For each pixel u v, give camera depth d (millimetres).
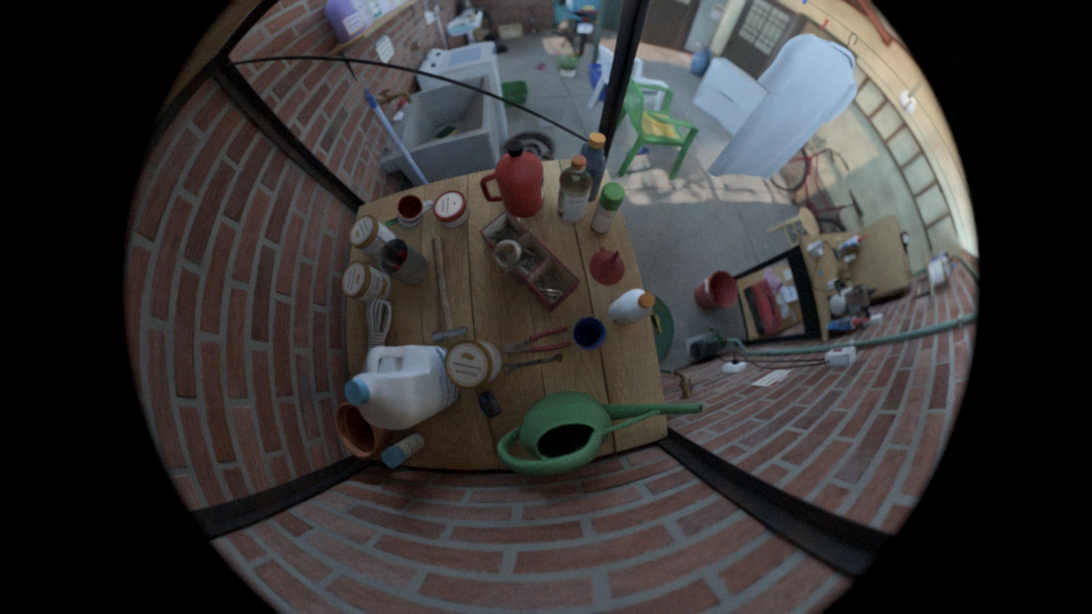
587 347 548
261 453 165
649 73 2432
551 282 615
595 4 1465
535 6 2303
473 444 533
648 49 2743
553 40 2707
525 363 589
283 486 170
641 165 1909
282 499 144
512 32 2667
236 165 175
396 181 1046
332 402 472
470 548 224
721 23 1543
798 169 1688
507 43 2686
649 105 2180
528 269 650
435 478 479
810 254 787
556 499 382
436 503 357
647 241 1715
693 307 1588
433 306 627
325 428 404
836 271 767
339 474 360
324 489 277
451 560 185
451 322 600
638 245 1705
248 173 221
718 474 296
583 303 632
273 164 300
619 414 467
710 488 277
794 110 340
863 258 641
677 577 113
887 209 600
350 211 691
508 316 622
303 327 431
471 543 238
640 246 1704
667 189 1847
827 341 665
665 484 346
